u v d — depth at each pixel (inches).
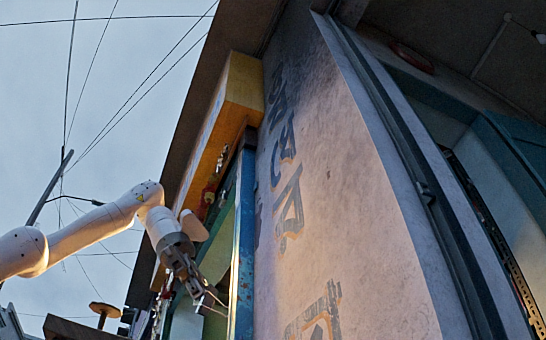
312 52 54.48
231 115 73.87
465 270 18.63
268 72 83.07
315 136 43.30
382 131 32.42
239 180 63.77
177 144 116.21
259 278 45.44
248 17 90.93
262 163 63.12
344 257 28.09
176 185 127.01
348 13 64.66
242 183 62.21
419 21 81.11
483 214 55.04
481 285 18.29
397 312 19.49
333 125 39.12
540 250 40.12
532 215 43.88
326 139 39.82
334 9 63.27
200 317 108.37
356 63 44.93
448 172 31.23
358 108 34.53
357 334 22.30
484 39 81.71
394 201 24.24
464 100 63.28
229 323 42.24
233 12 90.32
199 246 89.93
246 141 70.31
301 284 33.63
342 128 36.66
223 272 103.59
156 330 94.64
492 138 56.16
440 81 66.58
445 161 35.01
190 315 107.73
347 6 63.86
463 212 26.28
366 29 76.16
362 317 22.63
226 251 97.10
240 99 74.16
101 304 15.88
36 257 22.57
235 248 52.28
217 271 103.42
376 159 28.46
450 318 16.43
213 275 104.88
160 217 28.40
